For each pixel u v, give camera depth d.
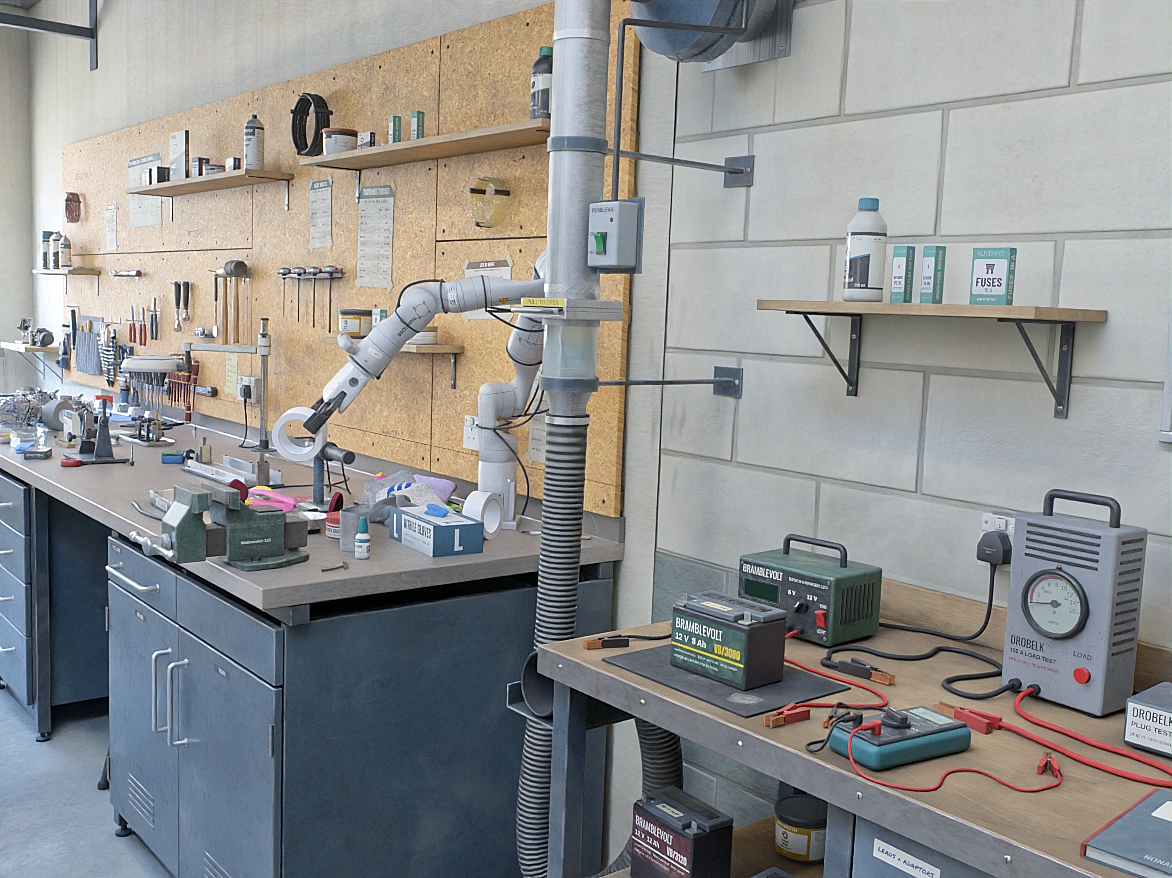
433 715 2.416
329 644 2.244
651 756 2.110
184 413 4.774
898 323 2.067
